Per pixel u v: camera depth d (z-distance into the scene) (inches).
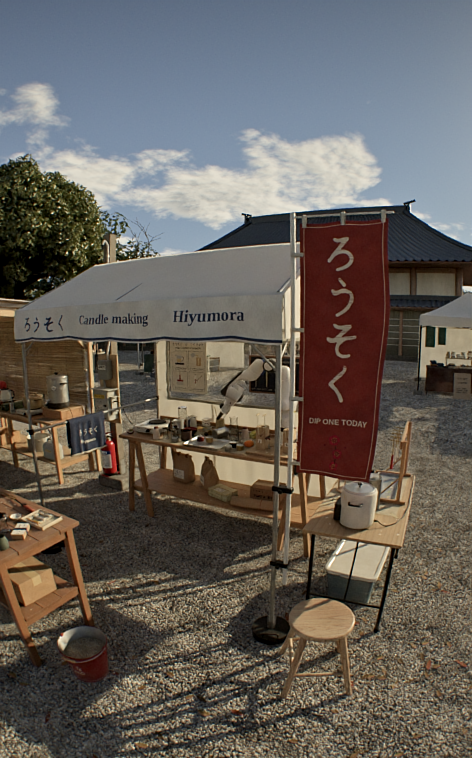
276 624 77.44
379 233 55.93
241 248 95.90
